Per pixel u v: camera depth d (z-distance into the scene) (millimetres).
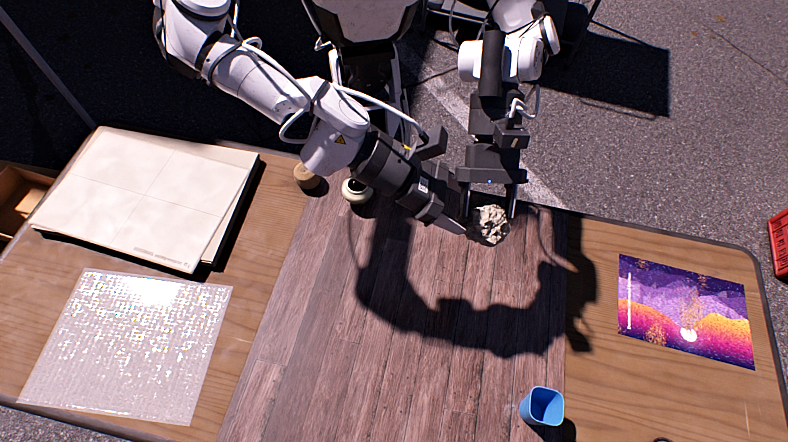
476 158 717
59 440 1504
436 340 970
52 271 1027
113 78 2360
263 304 1002
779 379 952
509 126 638
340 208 1131
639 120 2317
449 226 730
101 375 916
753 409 920
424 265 1058
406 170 676
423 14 2486
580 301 1027
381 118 1220
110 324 969
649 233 1124
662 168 2163
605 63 2530
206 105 2283
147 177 1124
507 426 887
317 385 916
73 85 2326
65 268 1032
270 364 934
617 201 2058
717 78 2495
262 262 1053
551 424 800
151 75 2379
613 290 1043
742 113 2364
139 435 863
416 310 1002
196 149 1174
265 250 1069
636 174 2140
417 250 1078
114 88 2324
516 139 630
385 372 933
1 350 935
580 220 1137
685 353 974
